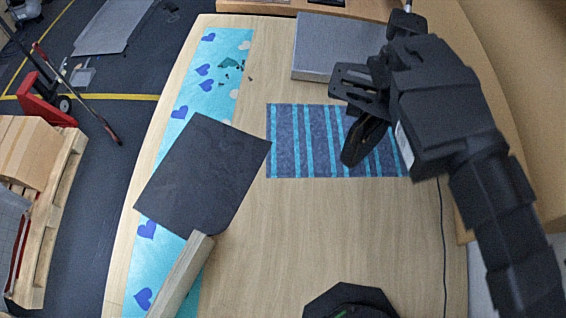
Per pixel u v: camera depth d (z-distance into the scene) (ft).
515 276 0.290
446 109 0.469
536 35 0.593
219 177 1.847
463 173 0.431
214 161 1.896
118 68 6.079
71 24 7.122
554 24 0.538
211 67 2.285
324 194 1.829
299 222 1.741
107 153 5.038
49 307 3.599
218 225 1.706
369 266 1.628
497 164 0.400
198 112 2.072
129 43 6.380
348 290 1.533
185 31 6.686
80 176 4.788
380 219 1.764
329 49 2.238
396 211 1.791
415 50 0.566
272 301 1.523
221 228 1.692
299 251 1.661
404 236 1.716
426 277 1.593
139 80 5.893
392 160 1.947
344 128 2.047
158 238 1.647
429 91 0.500
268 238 1.689
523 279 0.287
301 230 1.719
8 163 3.428
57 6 7.835
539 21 0.583
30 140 3.667
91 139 5.167
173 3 7.194
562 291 0.278
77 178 4.765
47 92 4.661
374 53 2.255
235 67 2.290
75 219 4.400
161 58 6.216
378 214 1.779
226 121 2.044
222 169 1.873
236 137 1.988
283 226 1.726
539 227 0.347
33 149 3.767
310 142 1.981
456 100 0.472
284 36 2.500
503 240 0.339
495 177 0.392
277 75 2.266
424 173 0.497
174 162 1.881
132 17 6.900
